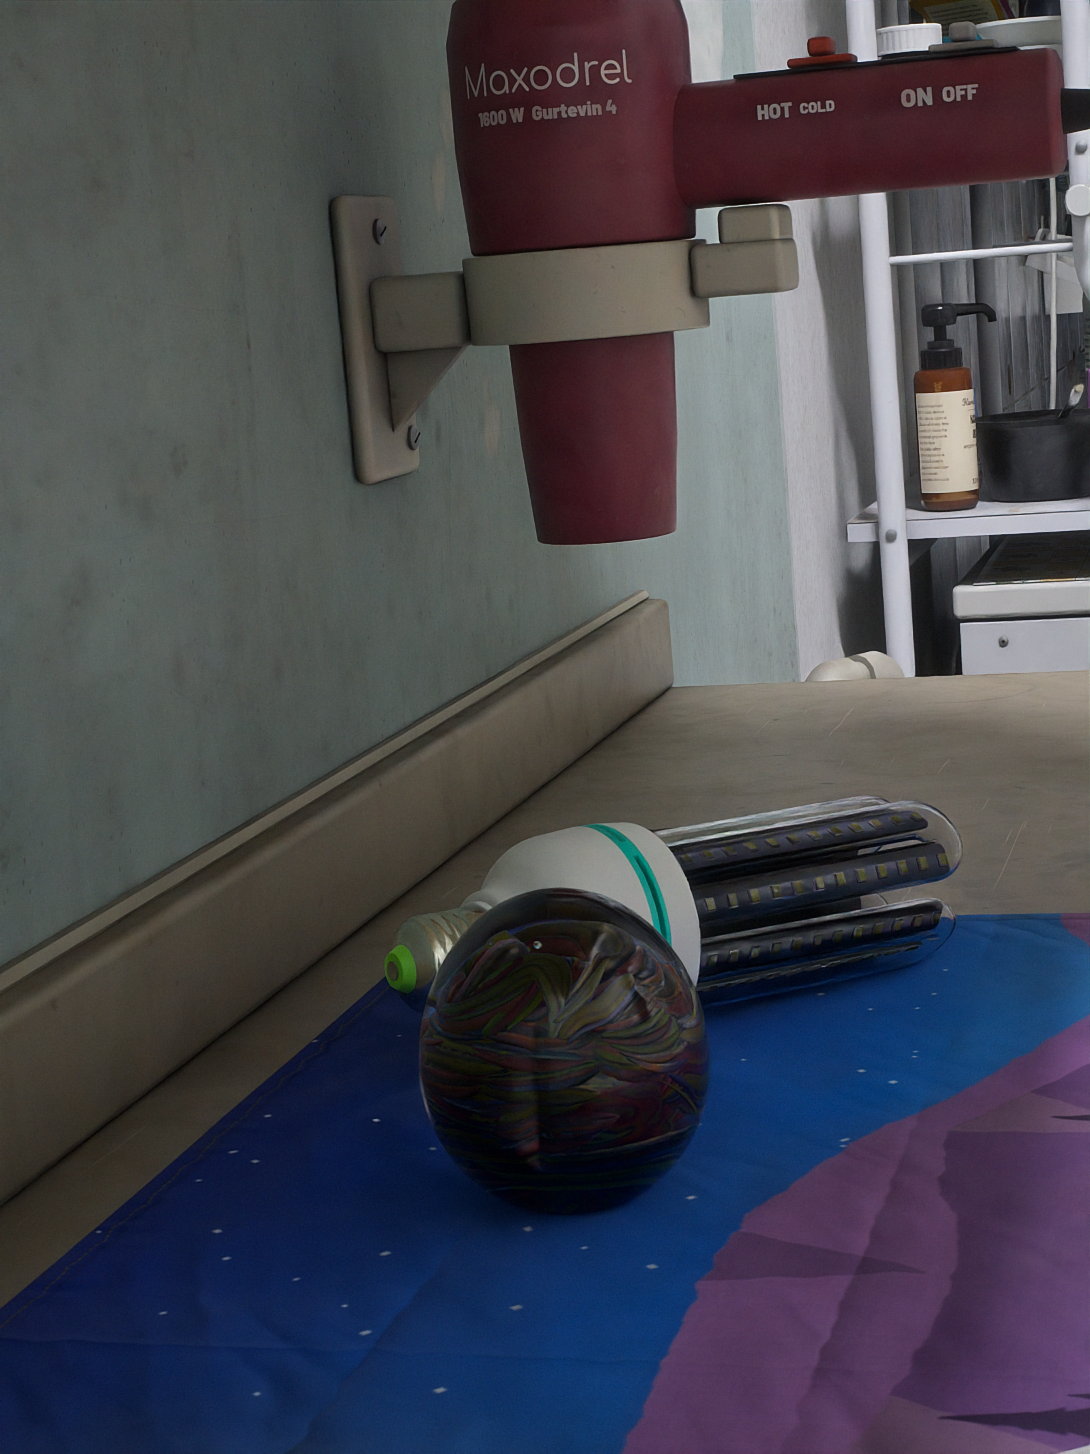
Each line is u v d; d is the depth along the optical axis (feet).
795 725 3.919
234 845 2.633
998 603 6.072
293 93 2.921
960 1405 1.582
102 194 2.440
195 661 2.608
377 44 3.198
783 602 5.582
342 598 3.015
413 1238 1.938
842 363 6.440
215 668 2.656
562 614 3.910
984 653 6.109
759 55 5.556
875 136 2.873
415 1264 1.885
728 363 5.125
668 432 3.023
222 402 2.697
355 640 3.052
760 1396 1.618
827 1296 1.766
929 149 2.863
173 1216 2.028
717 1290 1.793
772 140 2.902
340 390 3.032
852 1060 2.274
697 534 4.807
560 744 3.677
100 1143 2.229
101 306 2.430
